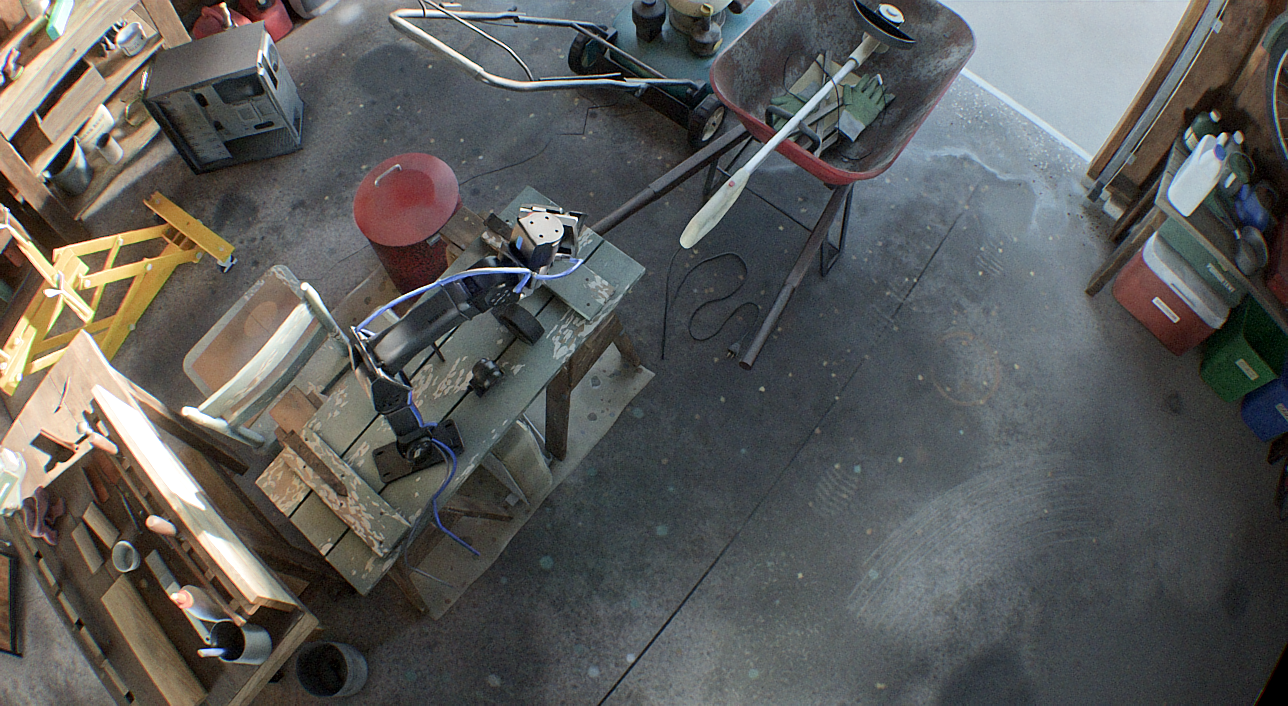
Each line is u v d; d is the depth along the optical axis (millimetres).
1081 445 2282
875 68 2398
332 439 1650
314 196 2705
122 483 1426
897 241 2582
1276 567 2023
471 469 1621
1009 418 2329
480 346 1728
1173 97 2146
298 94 2792
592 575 2184
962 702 1992
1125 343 2414
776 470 2292
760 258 2565
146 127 2708
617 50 2423
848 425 2339
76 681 1996
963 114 2794
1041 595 2102
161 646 1275
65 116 2298
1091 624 2050
